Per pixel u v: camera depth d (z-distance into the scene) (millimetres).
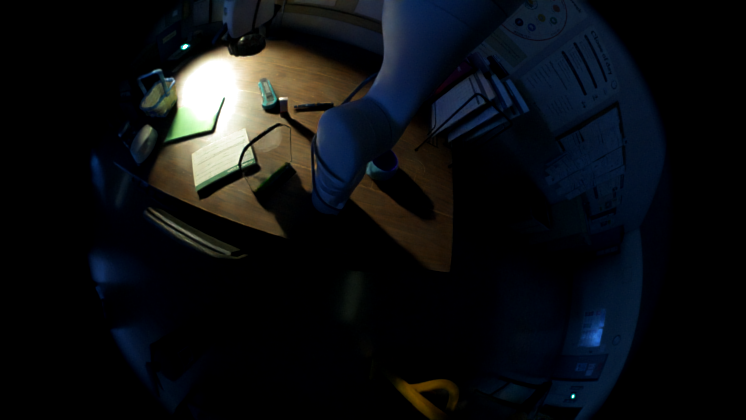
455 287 1525
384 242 526
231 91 435
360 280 1223
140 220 532
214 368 556
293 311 985
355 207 521
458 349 1356
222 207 366
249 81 475
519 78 733
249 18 128
